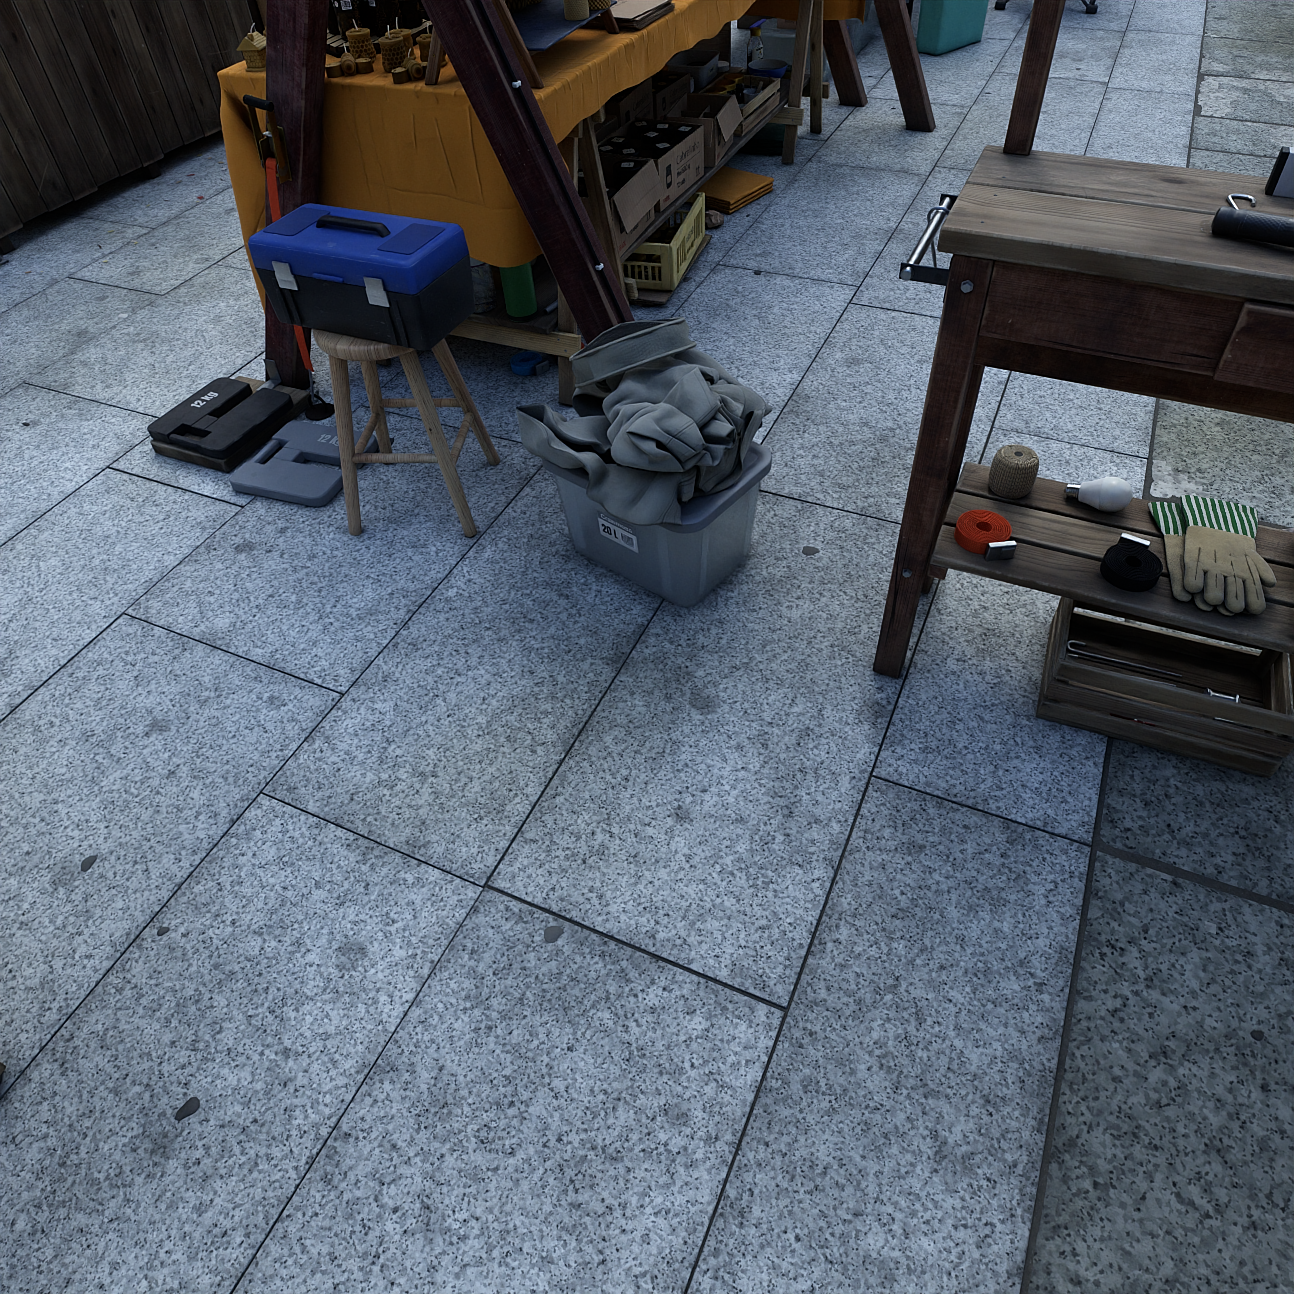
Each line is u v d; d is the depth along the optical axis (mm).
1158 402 2252
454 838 1495
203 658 1802
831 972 1312
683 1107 1197
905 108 3571
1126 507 1519
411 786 1569
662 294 2694
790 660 1723
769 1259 1076
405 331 1668
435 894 1427
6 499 2203
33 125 3174
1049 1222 1088
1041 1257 1063
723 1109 1193
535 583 1903
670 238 2843
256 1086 1240
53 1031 1303
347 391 1825
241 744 1649
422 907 1413
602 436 1682
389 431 2316
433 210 1957
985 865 1415
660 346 1609
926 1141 1154
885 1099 1191
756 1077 1219
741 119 2938
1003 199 1143
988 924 1349
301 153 1909
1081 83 3935
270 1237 1114
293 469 2172
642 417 1509
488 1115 1202
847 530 1969
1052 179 1179
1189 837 1429
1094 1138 1146
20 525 2129
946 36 4252
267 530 2067
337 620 1856
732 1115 1188
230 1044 1281
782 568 1897
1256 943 1307
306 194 2004
